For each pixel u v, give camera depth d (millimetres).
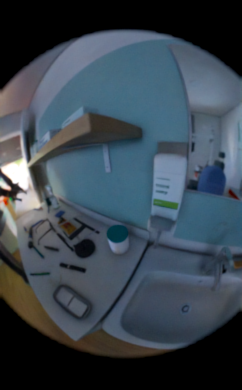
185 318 113
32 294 331
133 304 220
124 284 241
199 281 216
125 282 248
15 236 893
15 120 538
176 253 341
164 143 218
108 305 168
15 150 2180
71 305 137
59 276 235
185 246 341
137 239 421
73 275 255
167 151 224
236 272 125
